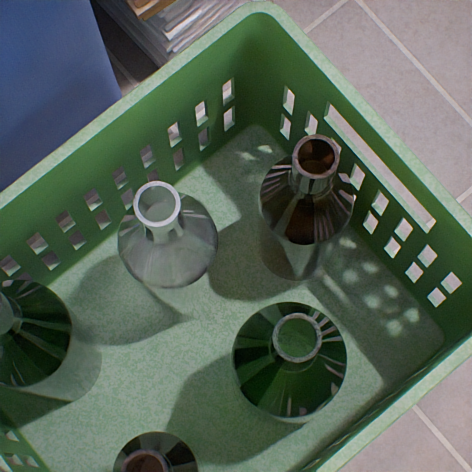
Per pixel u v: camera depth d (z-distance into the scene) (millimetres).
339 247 968
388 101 1000
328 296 959
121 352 949
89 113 952
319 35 1013
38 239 974
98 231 934
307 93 812
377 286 961
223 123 931
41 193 760
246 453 932
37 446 933
